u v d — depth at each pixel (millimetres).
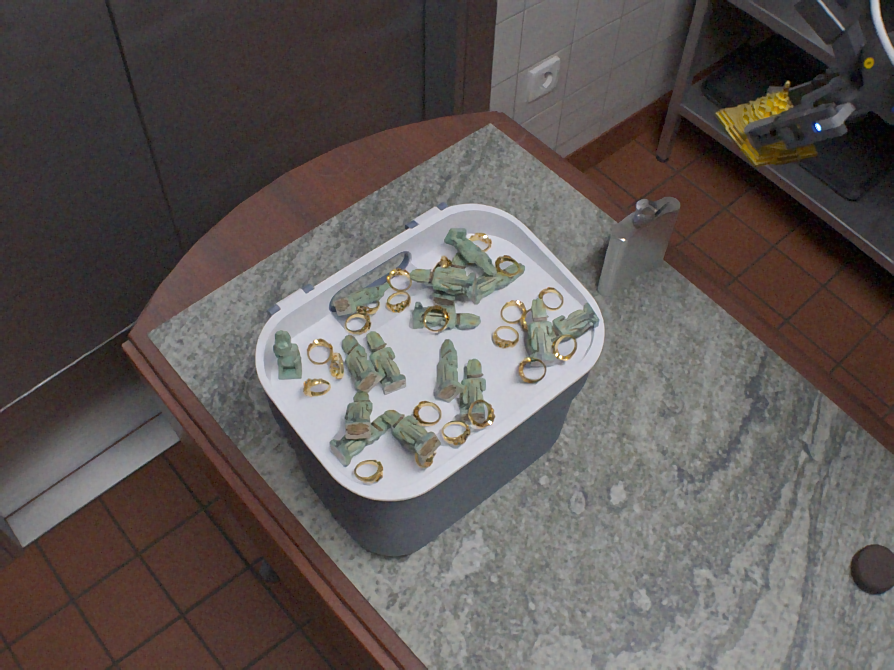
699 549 873
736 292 2001
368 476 707
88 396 1605
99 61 1156
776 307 1981
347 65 1501
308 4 1346
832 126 677
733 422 952
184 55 1251
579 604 842
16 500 1649
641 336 1011
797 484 912
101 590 1598
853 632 823
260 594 1606
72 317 1446
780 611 836
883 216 1877
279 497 897
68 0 1058
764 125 750
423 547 872
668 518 891
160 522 1677
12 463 1572
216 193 1495
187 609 1586
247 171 1511
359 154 1163
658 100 2205
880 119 2006
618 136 2188
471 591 848
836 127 676
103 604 1583
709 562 865
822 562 864
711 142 2267
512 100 1772
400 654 816
